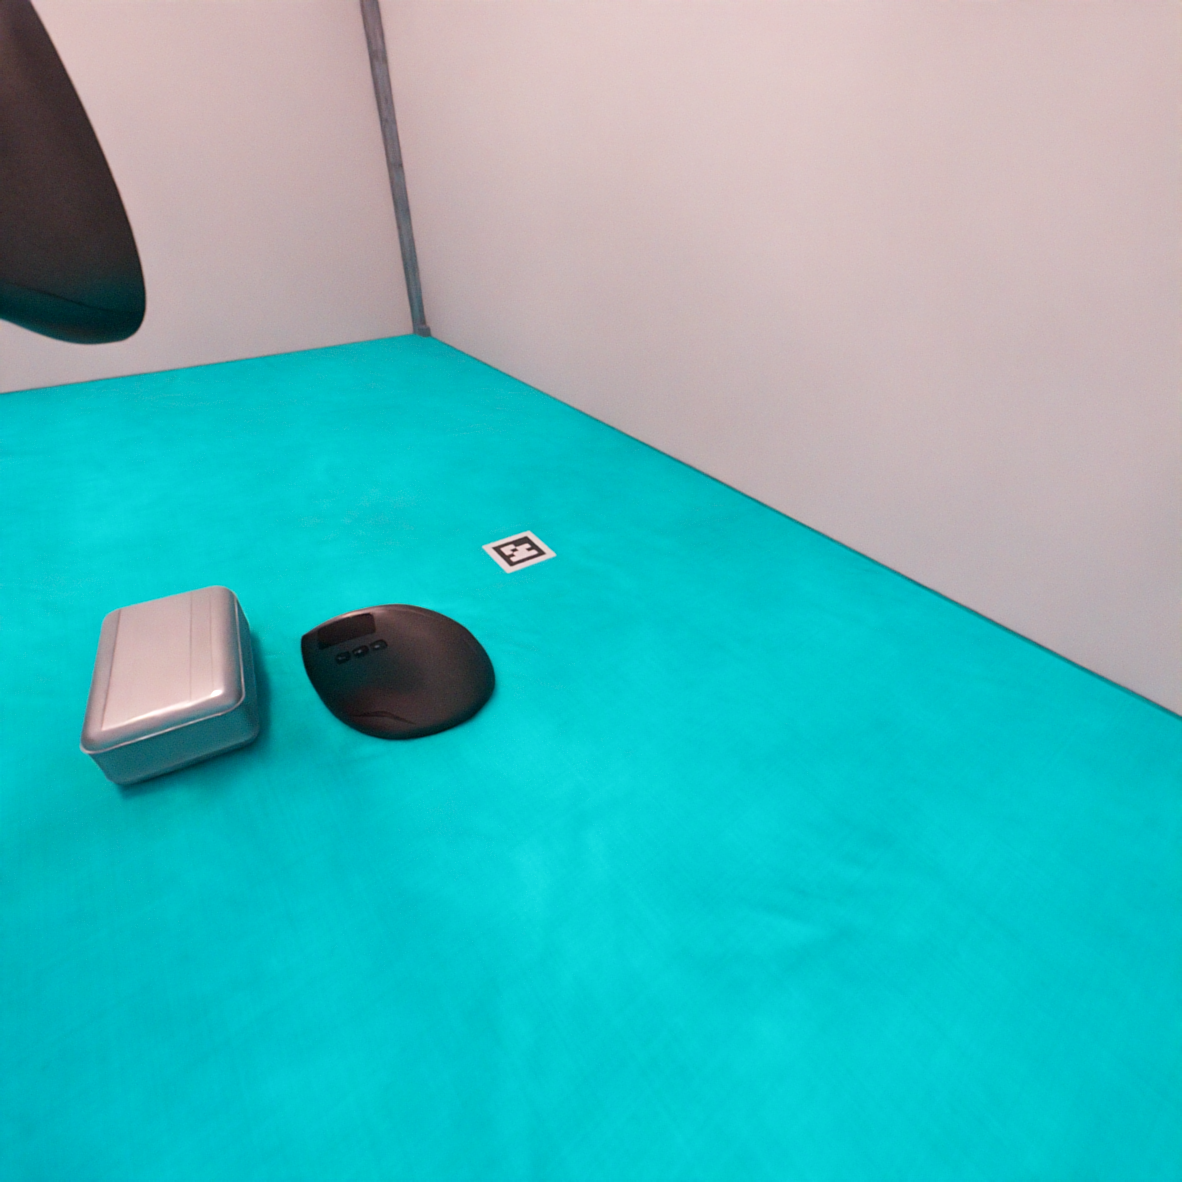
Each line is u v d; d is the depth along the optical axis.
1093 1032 0.249
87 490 0.605
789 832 0.319
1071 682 0.416
